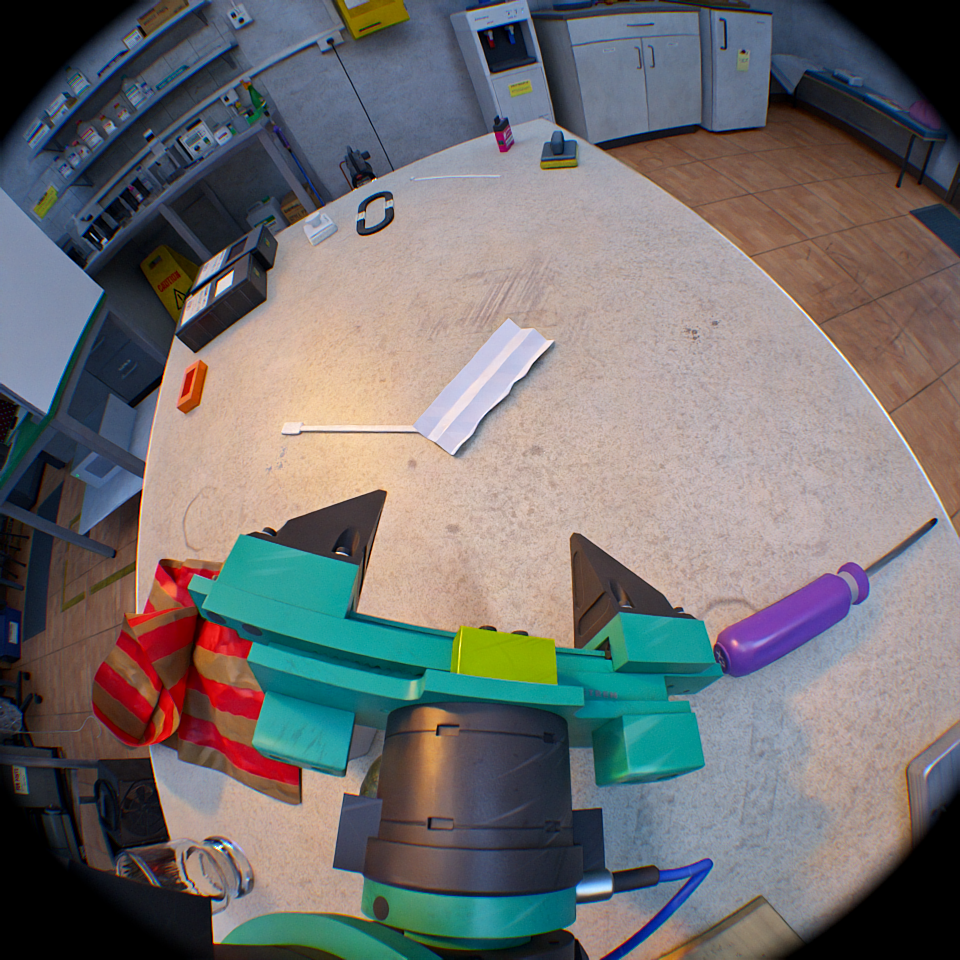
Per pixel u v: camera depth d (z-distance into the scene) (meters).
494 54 1.373
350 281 0.436
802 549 0.203
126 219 1.182
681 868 0.074
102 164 1.200
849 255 1.152
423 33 1.339
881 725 0.138
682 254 0.325
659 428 0.264
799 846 0.123
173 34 0.849
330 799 0.211
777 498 0.221
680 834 0.154
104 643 1.359
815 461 0.221
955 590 0.147
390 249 0.443
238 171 1.669
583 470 0.267
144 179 1.344
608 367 0.294
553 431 0.285
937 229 1.051
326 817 0.205
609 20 1.114
